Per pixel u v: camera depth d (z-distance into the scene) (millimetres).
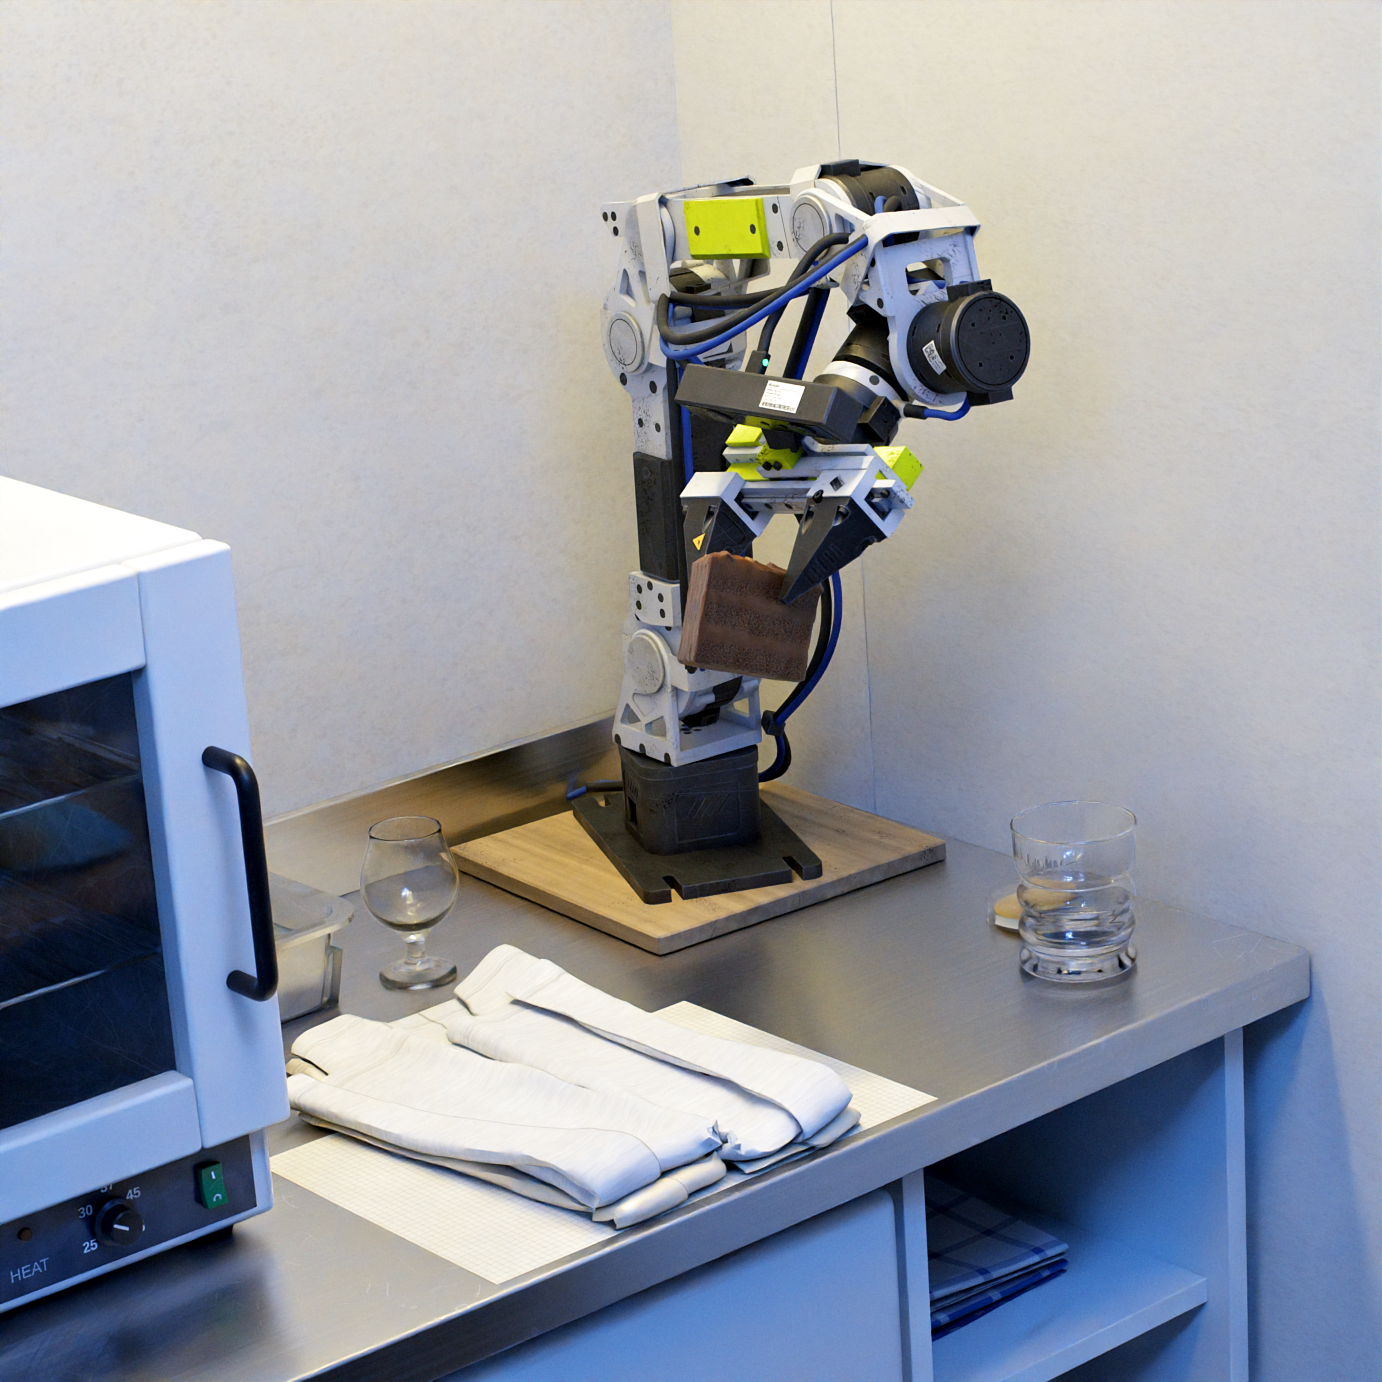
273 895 2560
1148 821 2610
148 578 2025
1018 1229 2630
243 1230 2196
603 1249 2148
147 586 2025
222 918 2096
